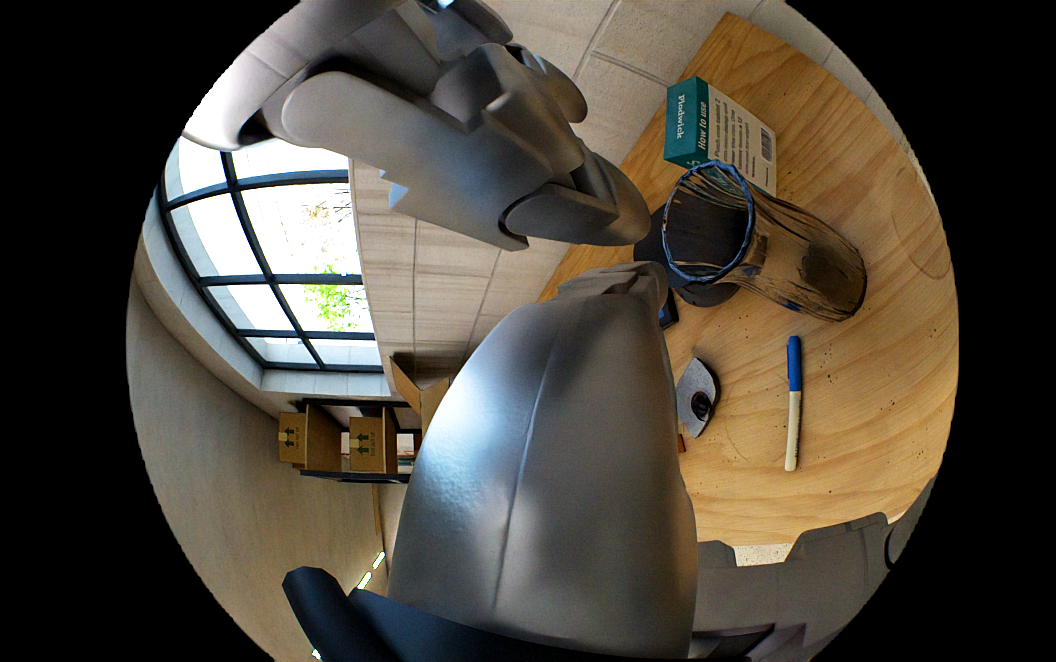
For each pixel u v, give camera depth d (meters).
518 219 0.063
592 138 0.515
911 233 0.123
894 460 0.140
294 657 0.768
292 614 1.238
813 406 0.243
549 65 0.087
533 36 0.327
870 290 0.183
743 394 0.330
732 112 0.231
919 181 0.082
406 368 1.367
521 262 0.829
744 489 0.310
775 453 0.279
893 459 0.141
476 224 0.060
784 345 0.281
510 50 0.085
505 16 0.290
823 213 0.224
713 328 0.379
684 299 0.400
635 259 0.389
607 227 0.079
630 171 0.541
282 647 0.725
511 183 0.051
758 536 0.275
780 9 0.165
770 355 0.298
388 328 1.034
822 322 0.238
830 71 0.258
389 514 7.016
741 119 0.236
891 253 0.154
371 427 1.745
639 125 0.491
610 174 0.074
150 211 0.243
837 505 0.192
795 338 0.260
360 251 0.683
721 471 0.348
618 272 0.110
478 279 0.870
